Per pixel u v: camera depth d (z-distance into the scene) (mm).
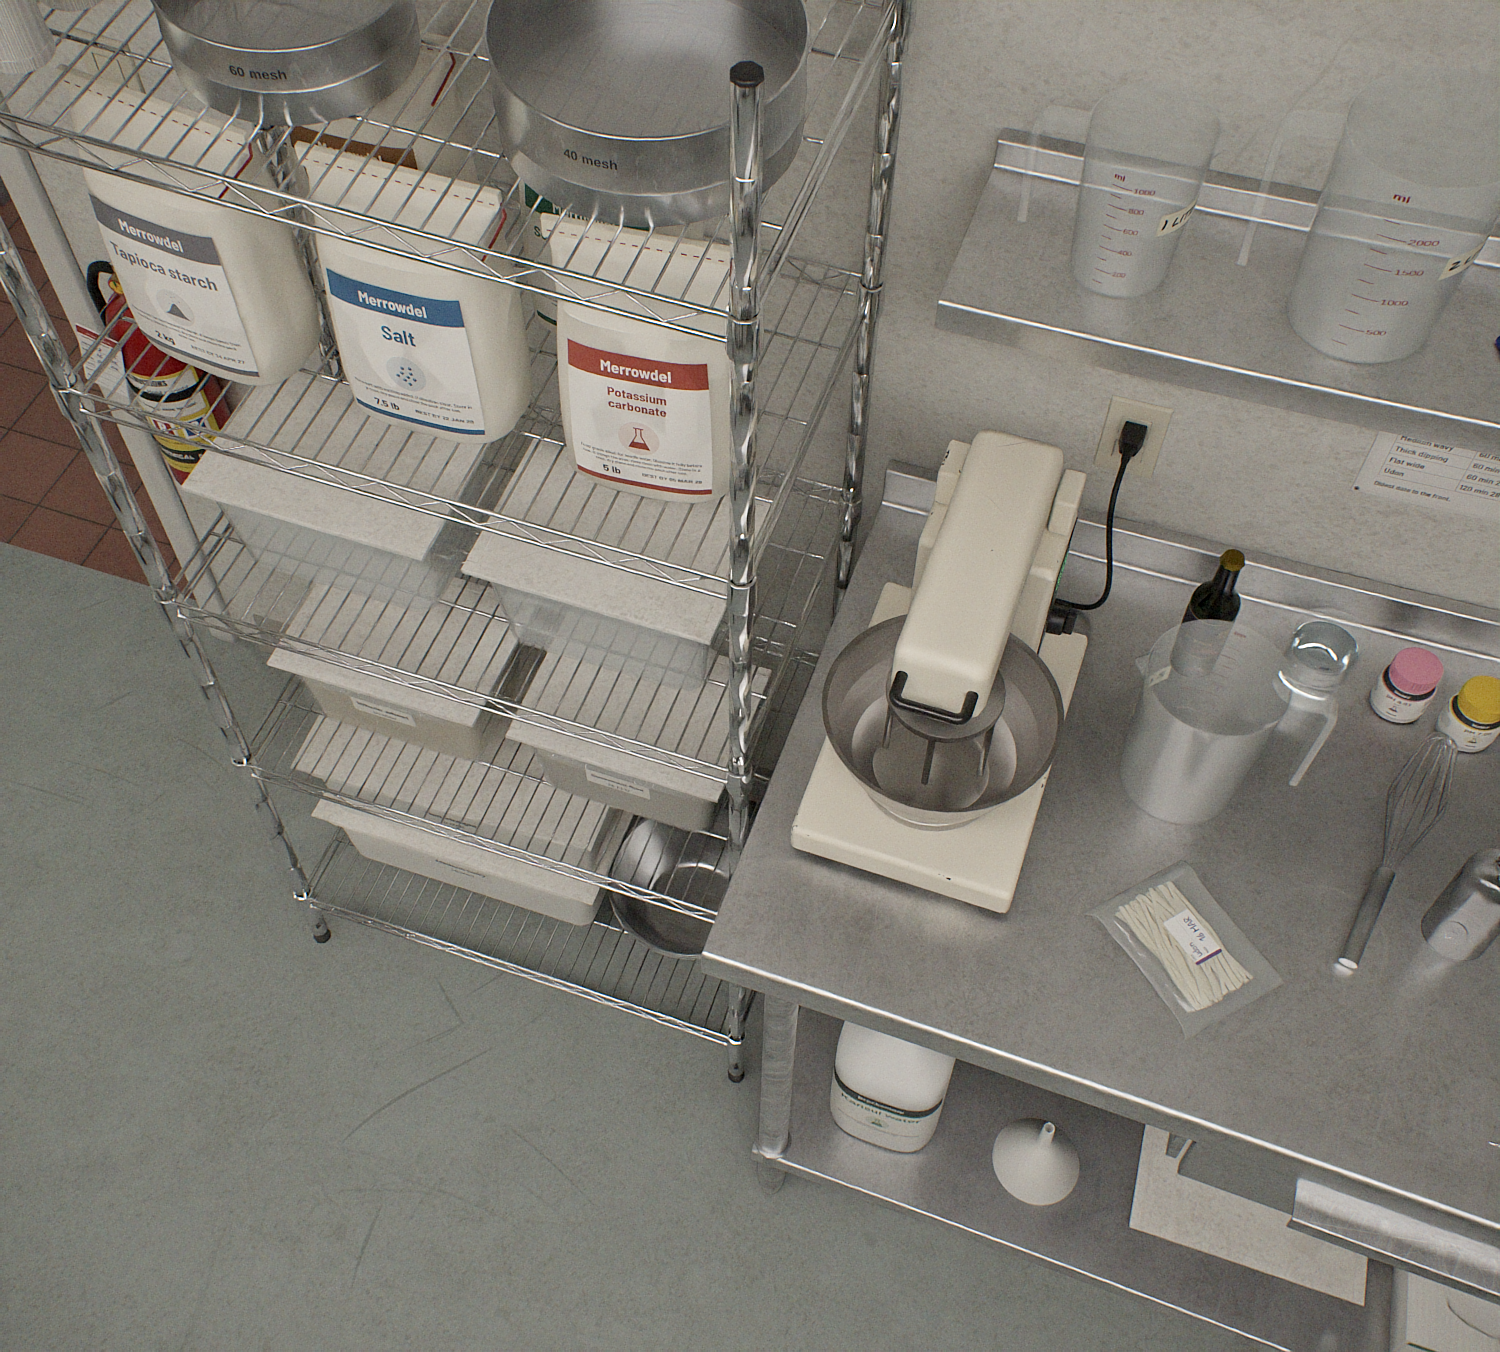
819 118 1791
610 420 1587
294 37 1469
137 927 2833
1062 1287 2518
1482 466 1864
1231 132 1650
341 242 1544
